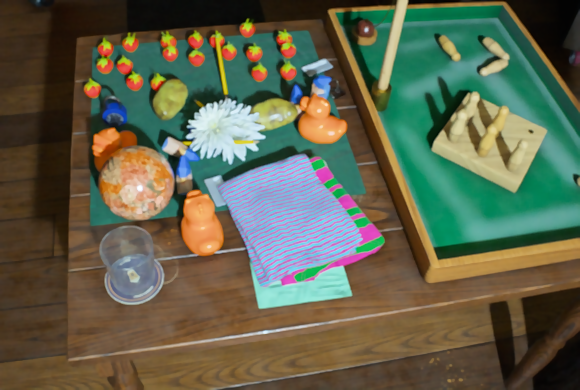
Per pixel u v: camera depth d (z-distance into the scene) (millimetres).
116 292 968
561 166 1181
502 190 1131
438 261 978
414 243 1036
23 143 2122
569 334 1341
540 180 1154
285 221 1037
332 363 1673
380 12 1426
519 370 1551
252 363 1660
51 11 2627
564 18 2571
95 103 1240
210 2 2718
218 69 1328
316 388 1624
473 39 1431
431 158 1173
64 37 2514
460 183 1136
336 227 1036
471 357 1704
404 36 1419
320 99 1153
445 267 975
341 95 1292
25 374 1595
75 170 1126
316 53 1385
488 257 988
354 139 1218
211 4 2708
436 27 1451
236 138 1132
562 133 1243
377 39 1404
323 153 1188
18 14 2604
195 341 926
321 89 1245
